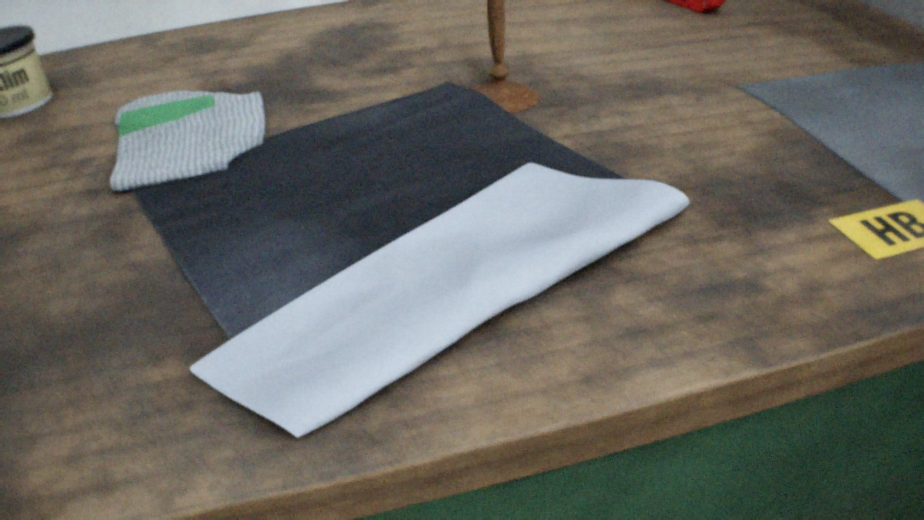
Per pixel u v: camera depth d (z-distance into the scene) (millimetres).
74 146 587
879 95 598
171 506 305
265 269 436
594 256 418
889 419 480
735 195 481
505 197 485
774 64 655
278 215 483
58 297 425
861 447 496
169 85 678
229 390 357
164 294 423
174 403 354
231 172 532
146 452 329
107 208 504
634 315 392
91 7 777
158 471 320
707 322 385
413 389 357
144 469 321
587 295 407
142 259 453
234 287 424
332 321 392
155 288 428
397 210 481
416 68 674
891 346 378
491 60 681
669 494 451
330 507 327
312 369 358
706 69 649
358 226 468
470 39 729
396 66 680
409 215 476
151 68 718
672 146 537
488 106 587
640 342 376
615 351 372
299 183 514
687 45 697
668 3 801
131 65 730
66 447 332
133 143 575
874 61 659
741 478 467
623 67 657
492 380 359
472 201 484
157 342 390
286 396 342
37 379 369
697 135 549
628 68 655
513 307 402
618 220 433
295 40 754
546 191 488
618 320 390
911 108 577
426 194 495
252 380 361
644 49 691
